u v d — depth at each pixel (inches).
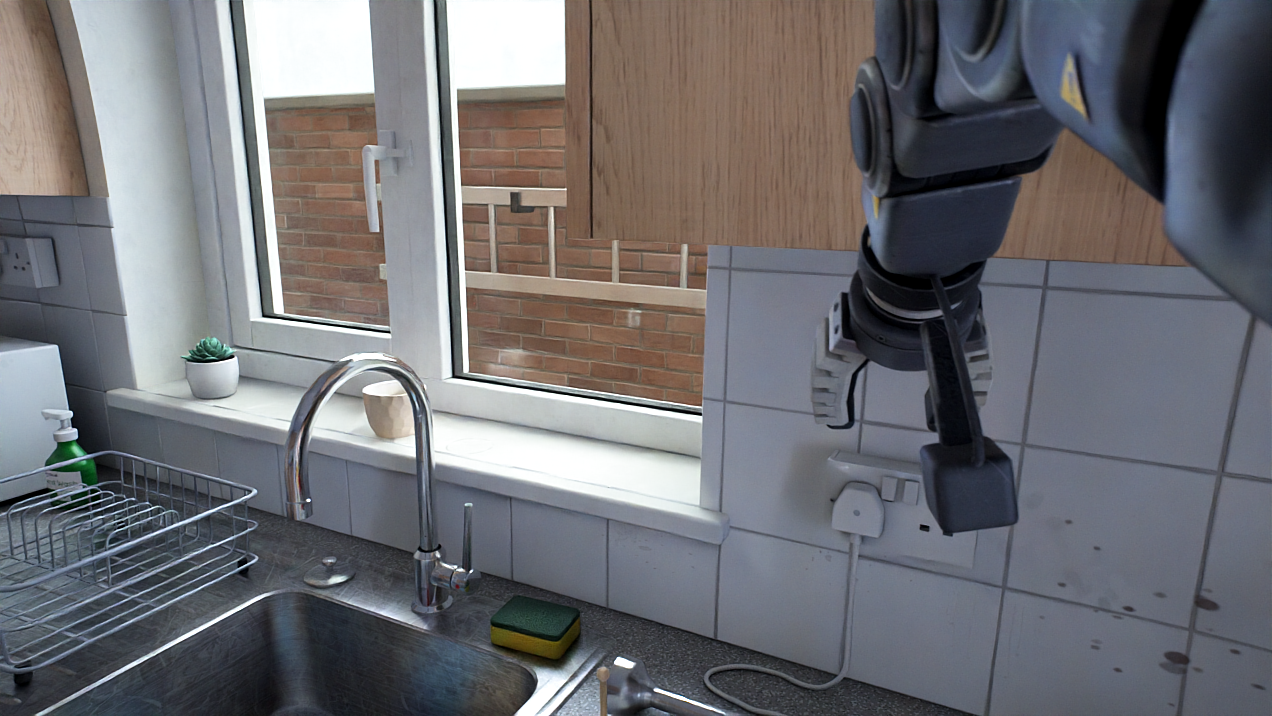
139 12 53.33
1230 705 28.60
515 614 37.43
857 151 9.73
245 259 57.29
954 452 9.92
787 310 32.85
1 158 49.38
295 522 50.27
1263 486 26.73
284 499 50.58
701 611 37.88
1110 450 28.47
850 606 31.96
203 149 56.33
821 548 34.45
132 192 54.02
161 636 38.09
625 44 20.61
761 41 19.01
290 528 49.42
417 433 37.97
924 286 11.11
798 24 18.55
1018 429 29.74
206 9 53.63
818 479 33.77
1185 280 26.44
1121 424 28.14
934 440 31.22
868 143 9.32
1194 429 27.19
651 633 38.38
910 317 11.86
